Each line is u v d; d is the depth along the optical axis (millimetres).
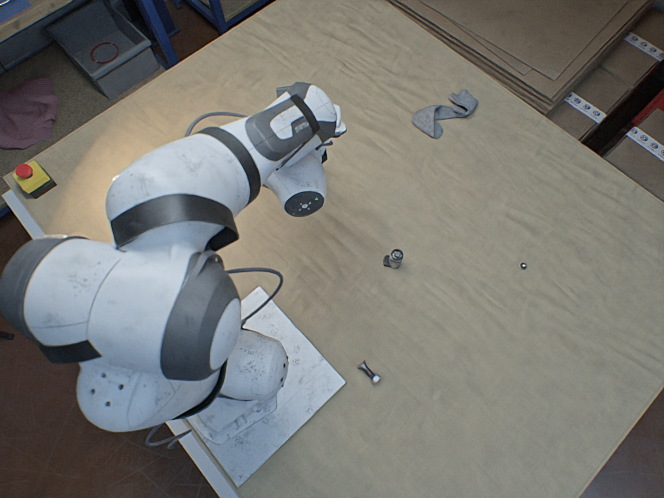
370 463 968
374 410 1009
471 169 1246
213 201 432
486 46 1489
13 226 1993
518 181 1229
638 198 1204
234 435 975
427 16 1551
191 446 989
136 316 362
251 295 1104
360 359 1052
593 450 971
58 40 1960
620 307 1090
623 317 1081
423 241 1165
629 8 1551
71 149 1292
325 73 1386
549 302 1098
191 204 401
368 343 1066
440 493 944
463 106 1315
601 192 1212
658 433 1632
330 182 1237
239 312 413
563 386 1022
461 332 1073
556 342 1061
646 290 1106
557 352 1052
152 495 1580
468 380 1030
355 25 1461
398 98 1344
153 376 435
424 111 1277
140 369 384
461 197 1213
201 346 367
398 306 1100
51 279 372
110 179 1251
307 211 747
